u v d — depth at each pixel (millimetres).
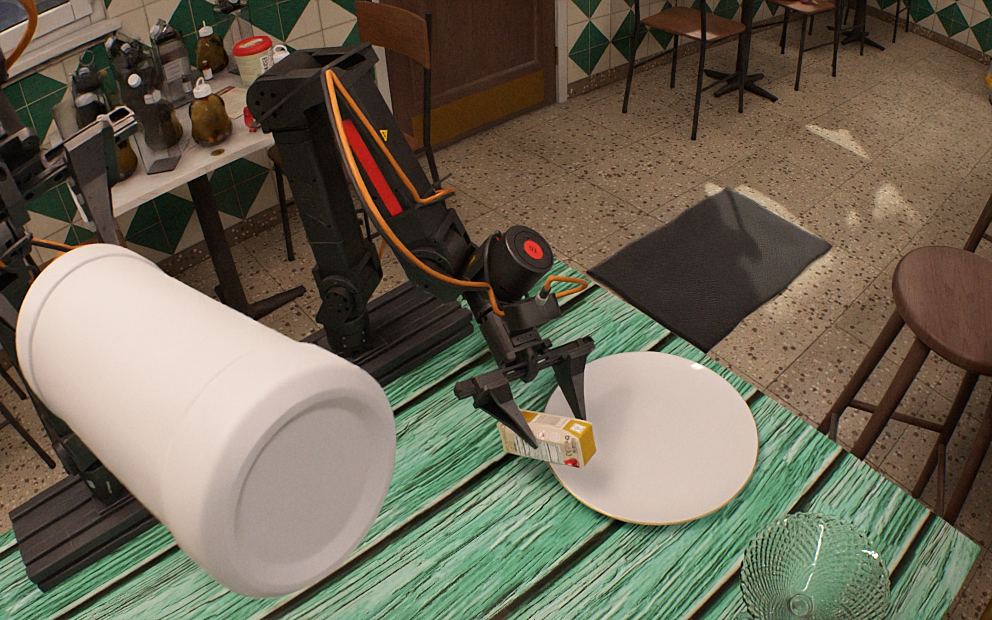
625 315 1025
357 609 707
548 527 773
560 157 2863
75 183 338
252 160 2408
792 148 2885
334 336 903
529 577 728
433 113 2832
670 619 676
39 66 1698
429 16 1848
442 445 869
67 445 652
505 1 2751
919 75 3639
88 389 228
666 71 3537
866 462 1656
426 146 2091
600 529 766
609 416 875
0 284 533
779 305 2128
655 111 3166
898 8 3916
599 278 2253
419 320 981
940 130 3068
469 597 714
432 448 866
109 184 368
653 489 789
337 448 225
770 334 2034
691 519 740
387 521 790
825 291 2166
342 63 714
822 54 3803
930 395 1798
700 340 2020
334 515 233
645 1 3267
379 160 705
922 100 3346
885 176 2708
